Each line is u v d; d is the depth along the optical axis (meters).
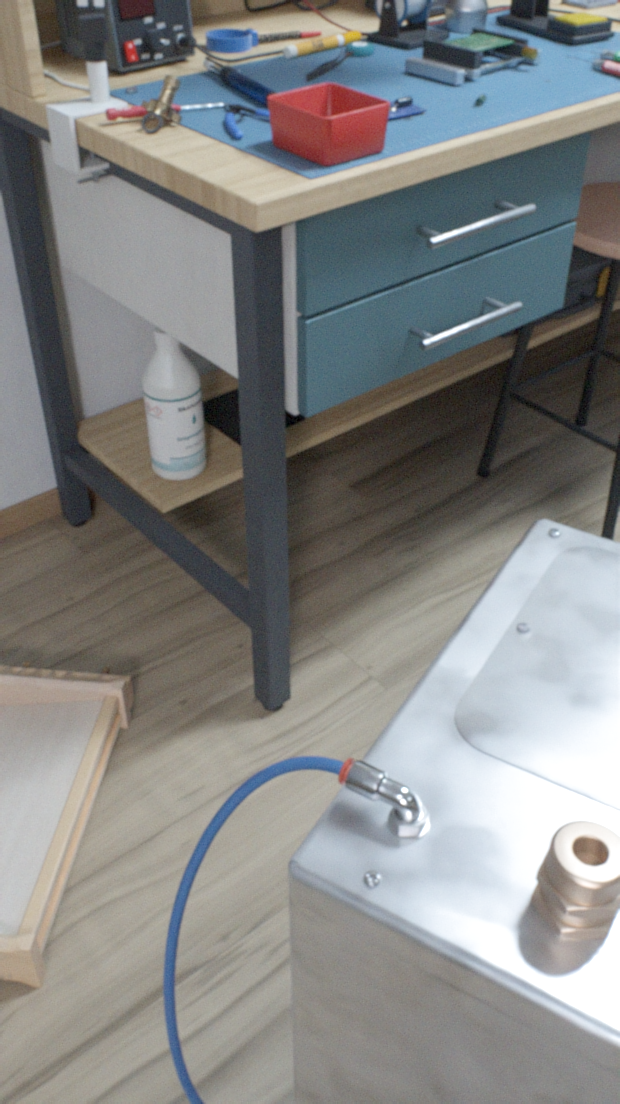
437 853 0.354
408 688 1.557
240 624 1.667
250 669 1.588
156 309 1.371
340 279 1.123
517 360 1.829
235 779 1.423
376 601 1.711
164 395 1.552
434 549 1.818
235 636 1.645
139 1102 1.090
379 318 1.194
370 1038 0.387
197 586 1.741
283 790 1.408
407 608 1.697
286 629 1.428
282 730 1.492
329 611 1.691
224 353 1.280
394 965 0.348
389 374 1.255
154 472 1.672
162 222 1.268
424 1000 0.350
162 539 1.568
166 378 1.544
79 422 1.792
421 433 2.114
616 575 0.468
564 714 0.402
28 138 1.525
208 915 1.261
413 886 0.344
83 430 1.772
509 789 0.375
